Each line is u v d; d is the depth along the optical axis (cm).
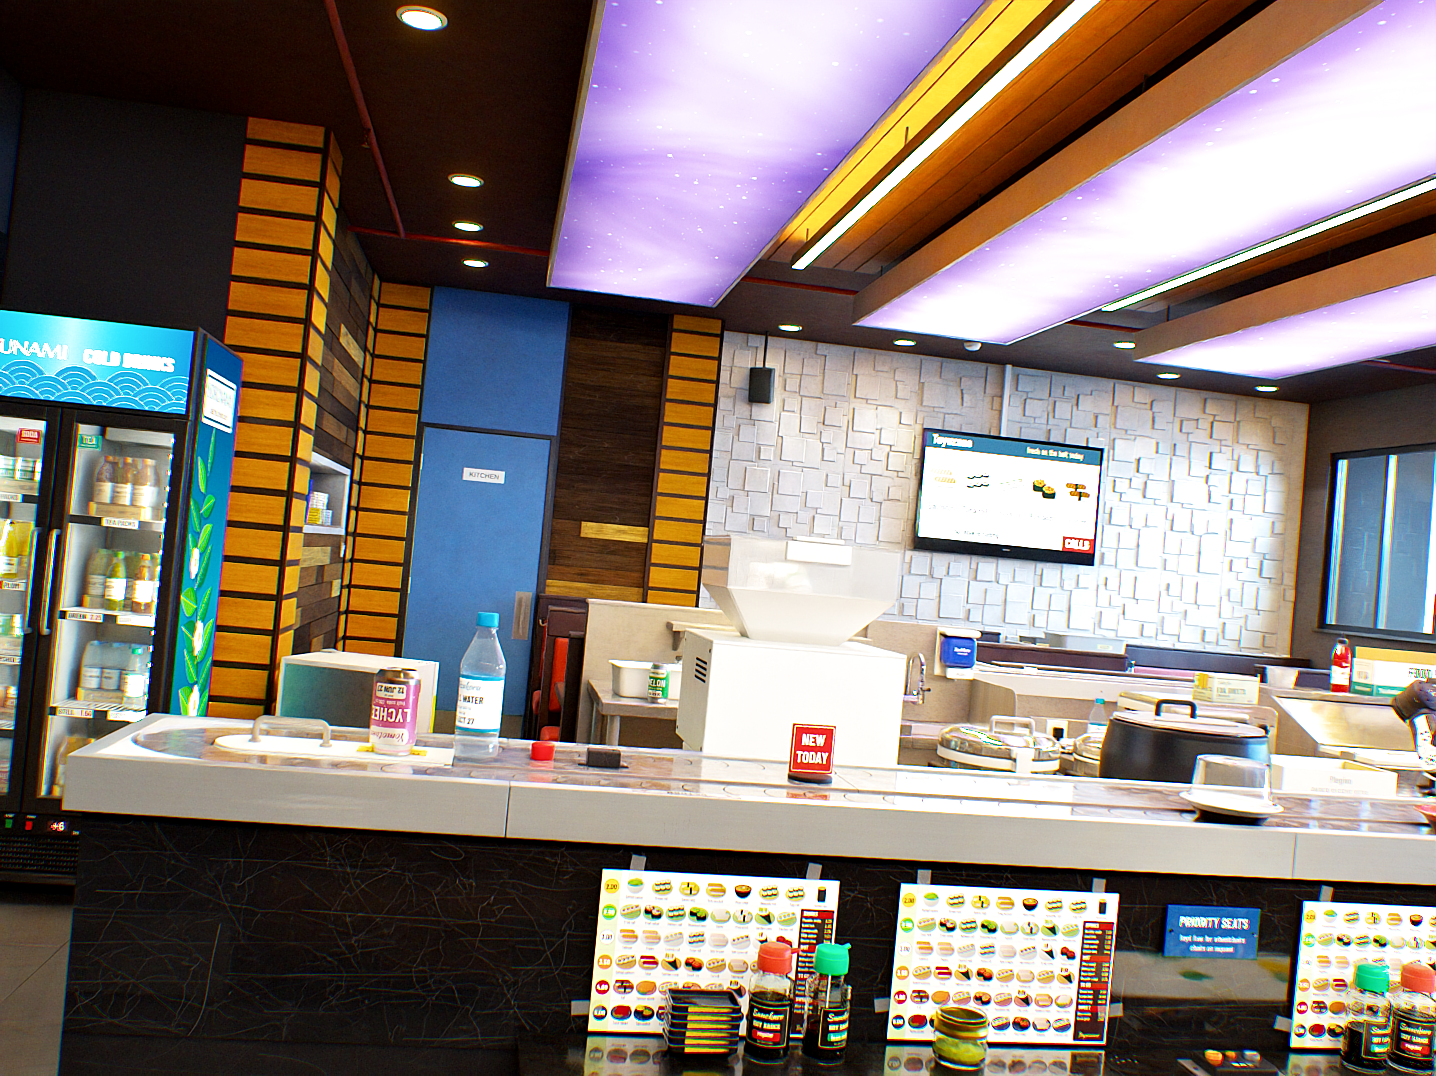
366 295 760.6
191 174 500.8
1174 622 927.3
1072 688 476.0
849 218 512.5
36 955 373.3
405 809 163.6
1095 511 908.1
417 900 165.6
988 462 895.5
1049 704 475.7
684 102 365.7
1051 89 399.5
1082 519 906.4
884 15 296.4
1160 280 515.8
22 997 340.7
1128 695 456.7
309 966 163.3
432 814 164.1
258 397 504.1
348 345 703.5
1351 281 512.0
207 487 460.2
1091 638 868.3
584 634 456.5
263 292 504.9
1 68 468.0
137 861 160.0
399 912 165.2
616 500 830.6
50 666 421.4
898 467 894.8
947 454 890.6
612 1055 161.2
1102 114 420.2
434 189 587.7
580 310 828.2
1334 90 312.8
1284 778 263.0
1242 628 937.3
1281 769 263.6
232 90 475.0
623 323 832.6
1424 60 290.6
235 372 487.7
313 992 163.3
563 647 648.3
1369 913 186.9
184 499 434.1
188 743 175.4
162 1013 160.2
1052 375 915.8
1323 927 185.6
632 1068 157.6
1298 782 263.4
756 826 171.0
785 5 296.1
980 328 646.8
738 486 877.1
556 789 166.8
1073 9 309.7
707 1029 162.3
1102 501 921.6
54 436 421.9
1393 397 857.5
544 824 166.5
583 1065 157.1
